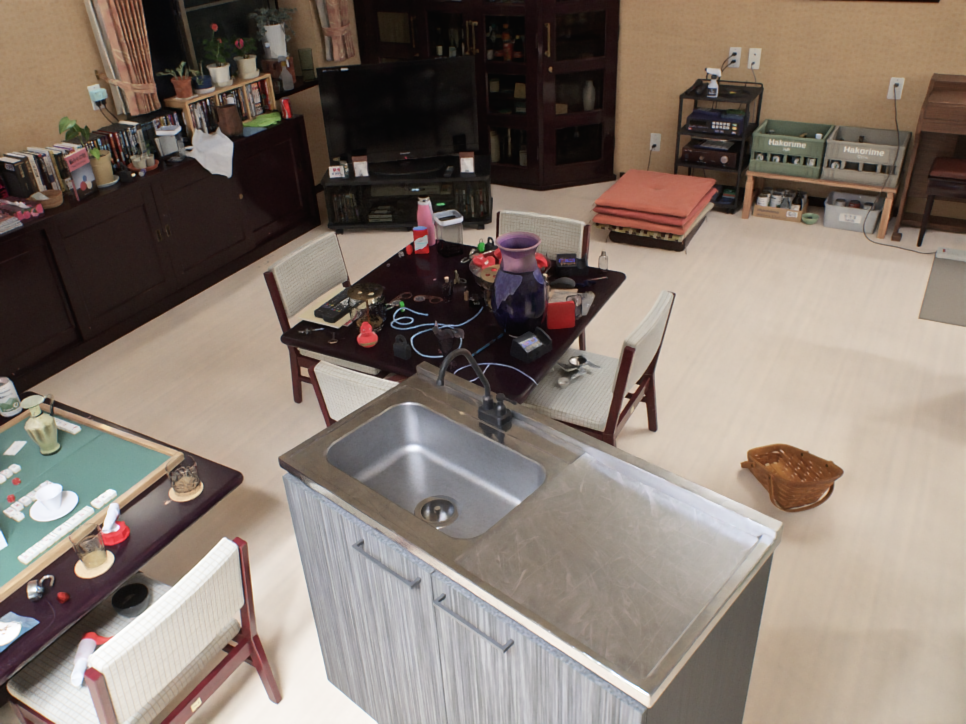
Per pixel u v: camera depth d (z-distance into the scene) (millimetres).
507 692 1650
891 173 4675
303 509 1943
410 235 5255
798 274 4518
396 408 2093
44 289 3920
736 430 3371
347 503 1783
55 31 4063
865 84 4846
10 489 2352
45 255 3885
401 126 5103
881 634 2492
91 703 2059
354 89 4952
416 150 5189
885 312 4120
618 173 5896
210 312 4494
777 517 2934
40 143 4123
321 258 3614
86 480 2367
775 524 1628
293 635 2599
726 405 3521
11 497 2297
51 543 2144
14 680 2135
